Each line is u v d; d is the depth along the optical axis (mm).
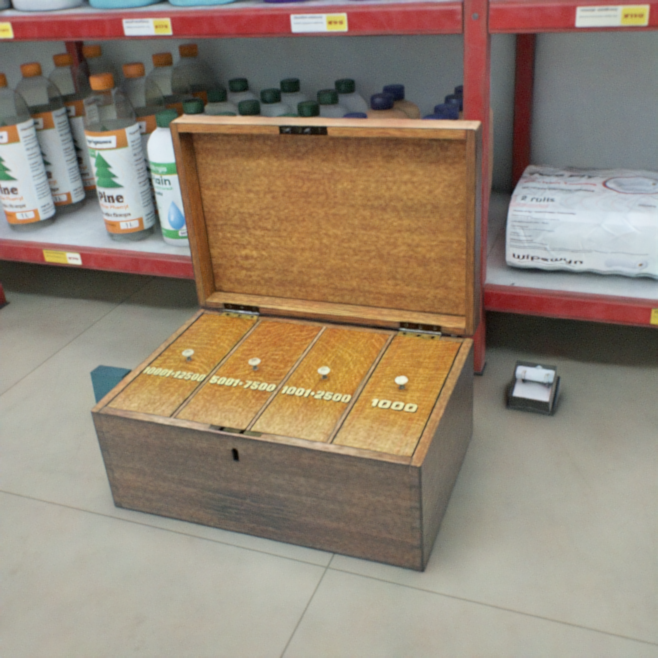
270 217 1019
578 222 1035
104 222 1327
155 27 1079
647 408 1046
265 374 925
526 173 1168
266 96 1304
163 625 785
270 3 1054
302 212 999
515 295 1069
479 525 876
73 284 1536
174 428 849
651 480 921
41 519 938
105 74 1236
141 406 884
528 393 1067
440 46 1343
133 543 891
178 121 971
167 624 786
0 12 1213
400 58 1377
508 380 1129
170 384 920
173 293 1467
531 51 1271
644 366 1135
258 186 1004
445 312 994
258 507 861
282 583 822
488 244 1207
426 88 1385
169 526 911
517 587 795
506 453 984
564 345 1202
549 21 898
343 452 784
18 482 1003
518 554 834
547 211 1052
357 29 981
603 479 929
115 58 1581
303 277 1044
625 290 1041
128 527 914
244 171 1001
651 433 998
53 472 1016
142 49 1550
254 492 852
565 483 927
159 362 967
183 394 899
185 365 957
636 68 1250
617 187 1083
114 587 834
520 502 904
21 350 1313
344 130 898
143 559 867
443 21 940
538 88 1317
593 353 1176
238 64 1492
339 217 984
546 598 780
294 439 809
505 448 993
